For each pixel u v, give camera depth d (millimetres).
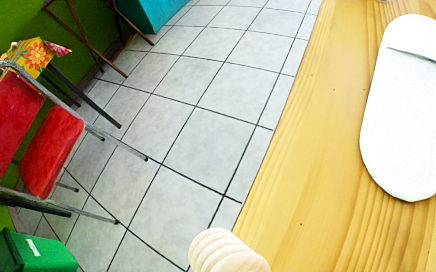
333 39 181
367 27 183
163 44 1550
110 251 843
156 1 1488
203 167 964
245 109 1070
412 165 106
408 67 141
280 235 114
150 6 1457
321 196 119
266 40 1311
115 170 1059
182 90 1232
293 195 123
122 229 889
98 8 1359
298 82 163
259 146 958
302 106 152
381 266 90
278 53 1228
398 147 114
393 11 193
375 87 138
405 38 152
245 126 1023
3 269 447
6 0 681
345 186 118
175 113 1155
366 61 161
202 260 52
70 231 930
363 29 182
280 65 1174
